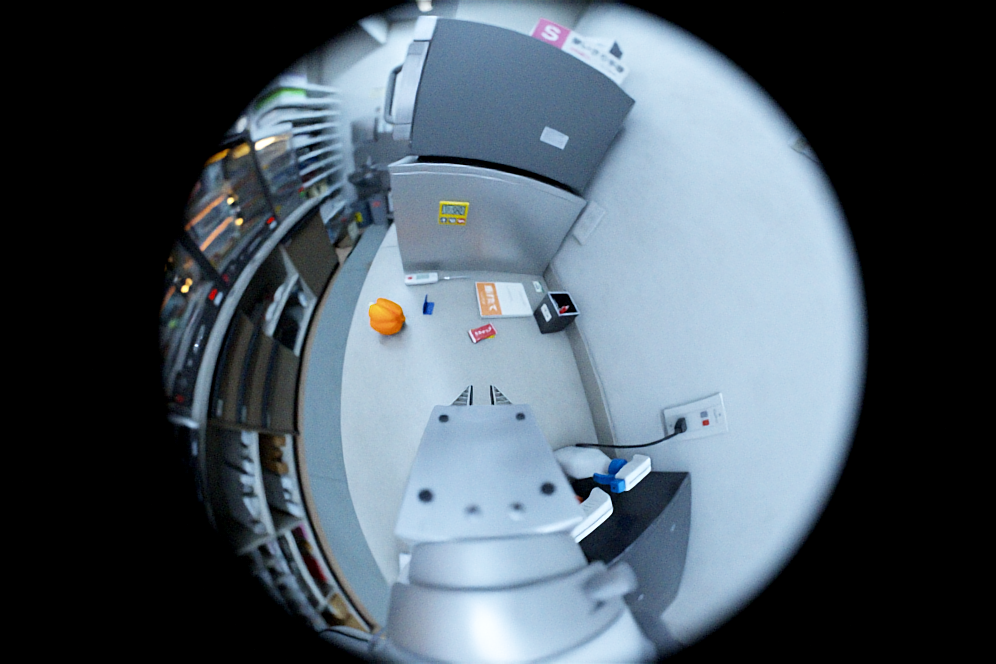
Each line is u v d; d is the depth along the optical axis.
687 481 0.128
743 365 0.106
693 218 0.147
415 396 0.319
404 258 0.410
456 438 0.073
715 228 0.116
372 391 0.288
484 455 0.065
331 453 0.565
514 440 0.076
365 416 0.260
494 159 0.247
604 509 0.114
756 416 0.070
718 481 0.093
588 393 0.438
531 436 0.079
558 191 0.327
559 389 0.432
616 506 0.163
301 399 0.597
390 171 0.191
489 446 0.071
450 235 0.394
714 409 0.143
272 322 0.392
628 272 0.312
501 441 0.075
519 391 0.398
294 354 0.589
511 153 0.239
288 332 0.628
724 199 0.077
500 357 0.424
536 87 0.092
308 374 0.694
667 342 0.244
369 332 0.339
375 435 0.251
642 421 0.287
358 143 0.570
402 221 0.310
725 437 0.114
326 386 0.737
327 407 0.684
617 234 0.316
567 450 0.321
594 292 0.417
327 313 0.931
